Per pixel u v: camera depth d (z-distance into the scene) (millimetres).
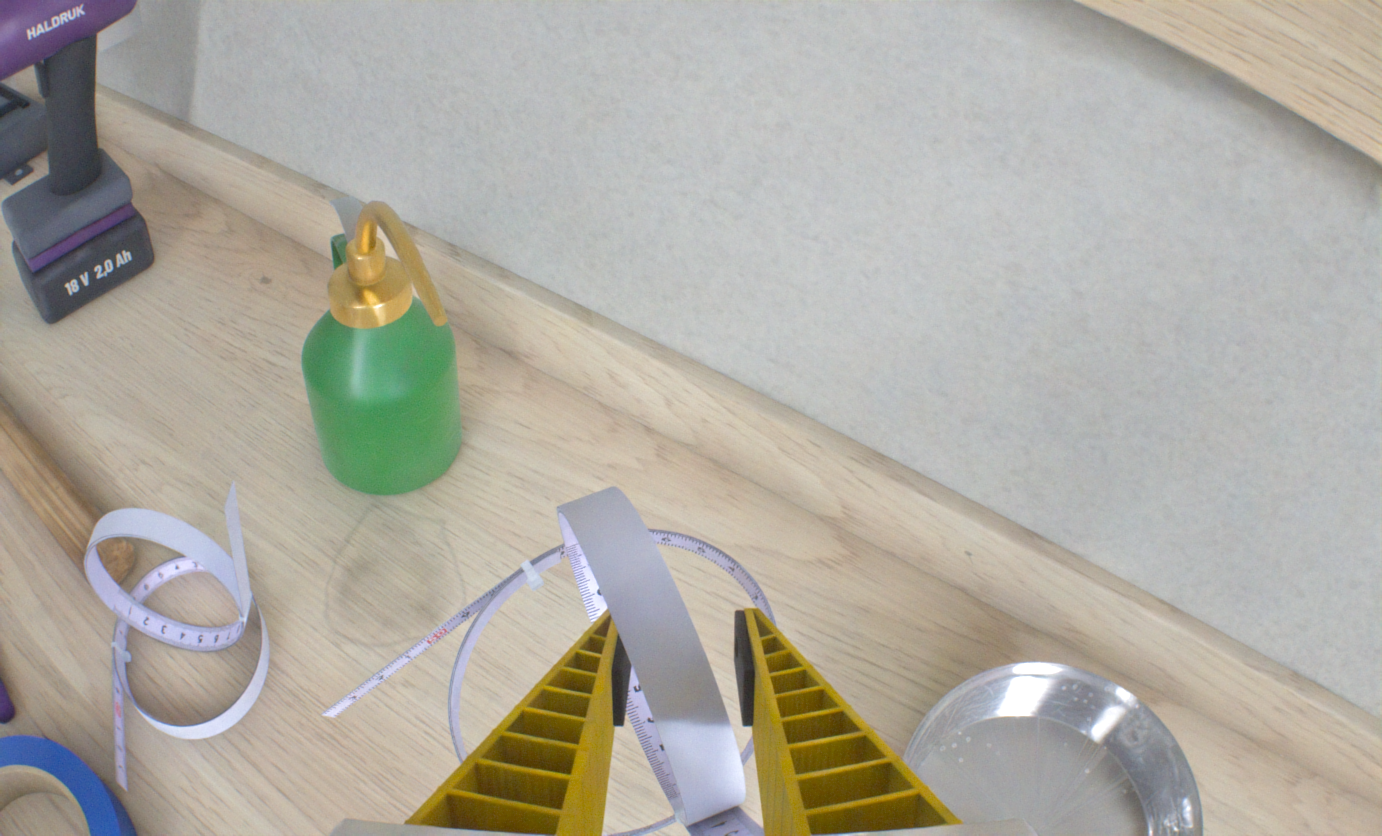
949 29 313
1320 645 373
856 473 458
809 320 434
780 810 116
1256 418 334
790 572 466
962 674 434
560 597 440
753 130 386
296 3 477
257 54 523
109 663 374
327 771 362
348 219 408
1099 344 359
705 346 480
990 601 461
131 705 362
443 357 436
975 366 400
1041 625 452
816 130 370
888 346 419
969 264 371
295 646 401
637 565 176
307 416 496
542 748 124
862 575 469
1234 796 393
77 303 524
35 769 305
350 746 372
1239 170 282
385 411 421
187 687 375
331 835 88
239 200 609
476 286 524
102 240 519
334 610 417
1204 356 333
